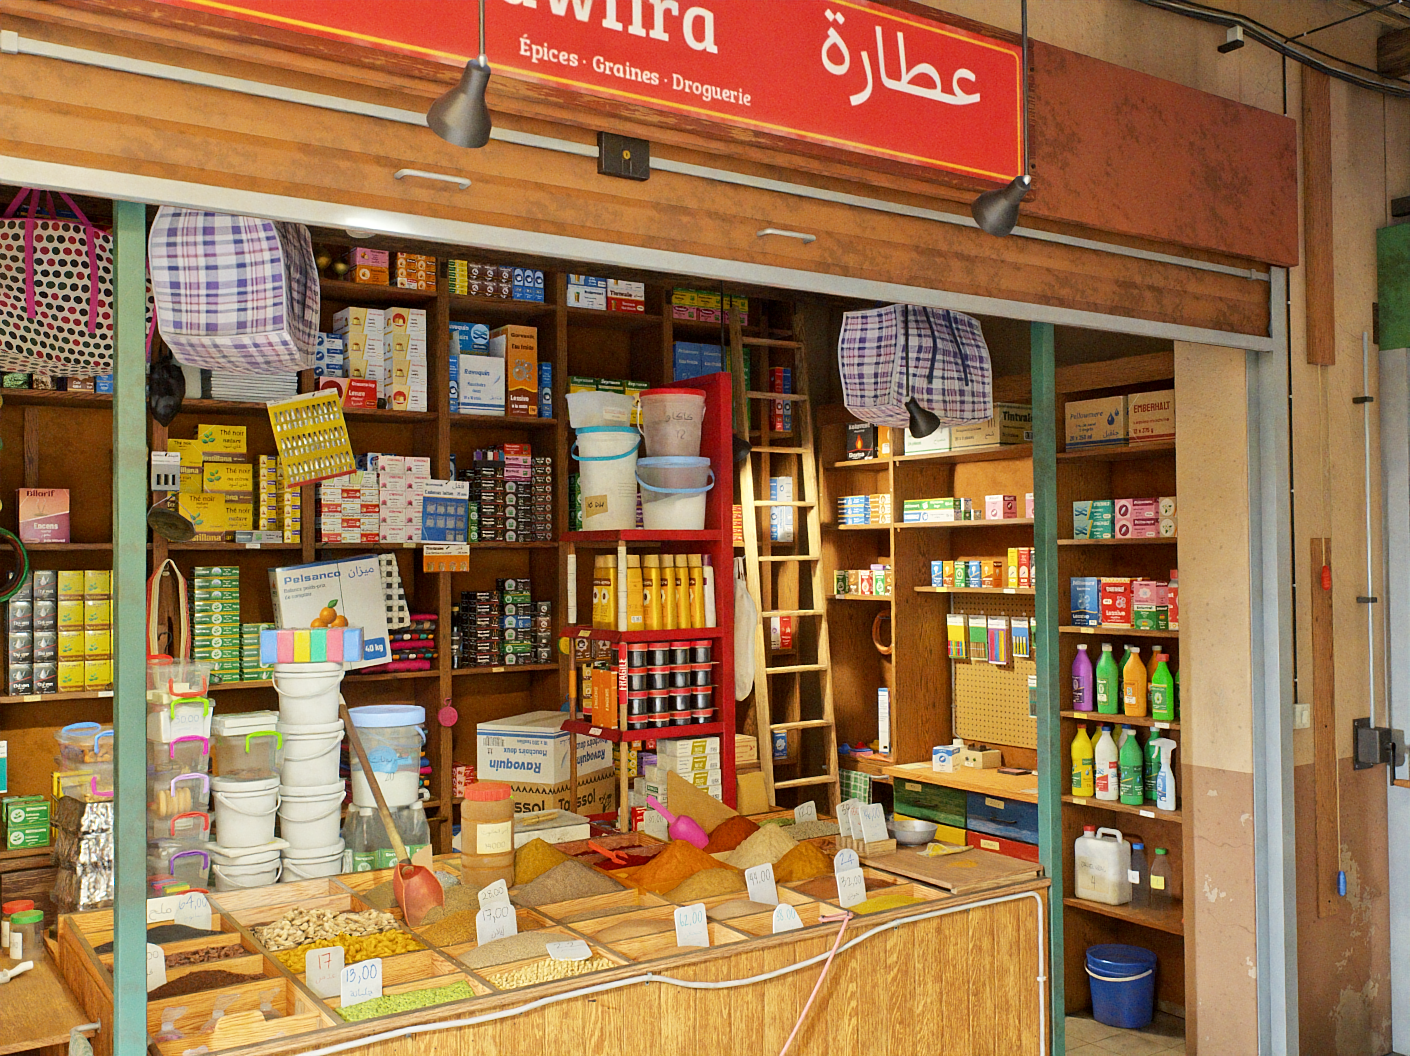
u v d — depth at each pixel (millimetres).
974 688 6006
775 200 3172
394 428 5534
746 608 4552
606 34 2804
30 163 2241
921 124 3313
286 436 4963
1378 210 4825
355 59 2486
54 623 4528
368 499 5159
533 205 2808
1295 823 4448
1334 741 4575
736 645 4591
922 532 6051
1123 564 5337
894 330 4690
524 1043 2846
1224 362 4405
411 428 5576
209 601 4818
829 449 6400
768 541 6234
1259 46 4431
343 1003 2784
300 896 3676
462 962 3066
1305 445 4530
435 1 2588
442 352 5333
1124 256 3903
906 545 5993
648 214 2969
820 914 3513
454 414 5360
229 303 3472
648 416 4545
